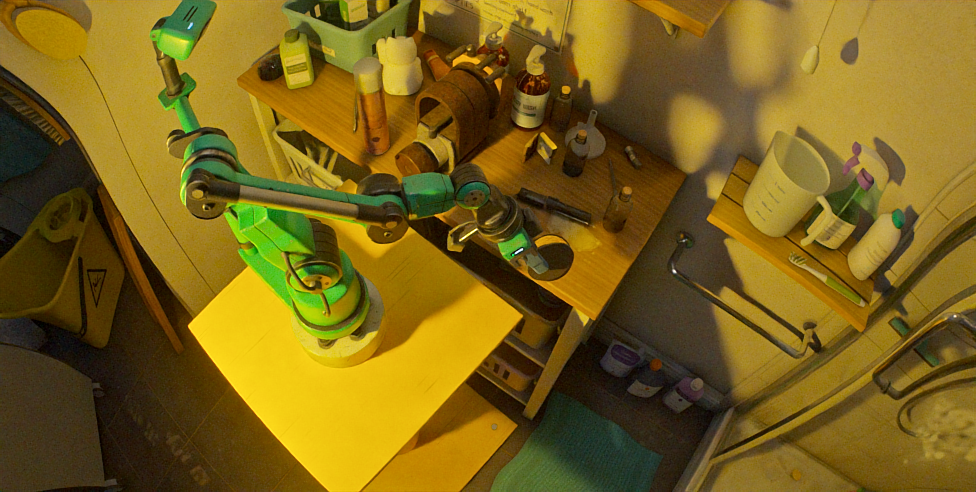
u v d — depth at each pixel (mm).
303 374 756
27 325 1439
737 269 1121
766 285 1093
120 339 1519
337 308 665
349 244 876
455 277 862
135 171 976
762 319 1177
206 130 451
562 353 1078
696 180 1023
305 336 741
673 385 1628
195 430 1417
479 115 897
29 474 953
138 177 996
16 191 1435
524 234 650
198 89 1045
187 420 1428
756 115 826
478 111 887
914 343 535
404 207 572
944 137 548
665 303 1380
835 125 721
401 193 572
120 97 803
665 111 951
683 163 1014
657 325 1476
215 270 1469
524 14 976
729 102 845
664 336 1493
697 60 826
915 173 633
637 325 1540
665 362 1574
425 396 760
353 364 765
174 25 497
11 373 987
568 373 1652
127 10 687
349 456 702
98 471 1142
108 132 818
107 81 738
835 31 595
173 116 1014
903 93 562
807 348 1121
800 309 1068
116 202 951
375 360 780
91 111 735
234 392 1508
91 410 1239
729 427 1443
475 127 912
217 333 771
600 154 1021
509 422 1545
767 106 797
